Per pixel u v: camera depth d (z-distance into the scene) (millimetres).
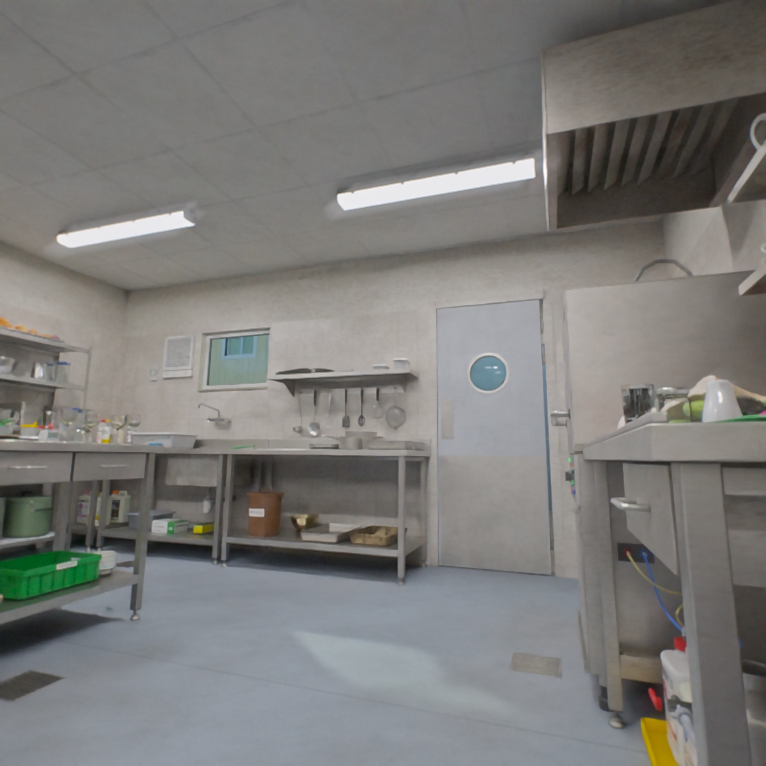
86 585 2270
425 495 3800
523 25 2005
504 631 2354
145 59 2200
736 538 545
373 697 1693
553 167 2100
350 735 1461
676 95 1745
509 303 3899
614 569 1653
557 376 3685
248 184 3205
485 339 3917
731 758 472
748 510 546
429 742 1430
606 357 1776
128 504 4644
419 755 1367
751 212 2065
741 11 1717
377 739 1442
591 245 3757
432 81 2309
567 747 1413
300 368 4206
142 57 2189
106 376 5034
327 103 2461
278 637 2242
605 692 1632
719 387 784
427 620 2500
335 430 4232
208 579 3272
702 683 489
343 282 4444
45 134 2726
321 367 4379
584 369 1794
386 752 1379
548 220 2568
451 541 3749
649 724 1478
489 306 3950
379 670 1908
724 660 486
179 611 2597
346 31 2043
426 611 2646
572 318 1838
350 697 1691
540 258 3873
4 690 1723
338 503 4113
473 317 3980
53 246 4201
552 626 2432
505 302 3920
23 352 4251
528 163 2821
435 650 2112
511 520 3628
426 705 1643
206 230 3868
